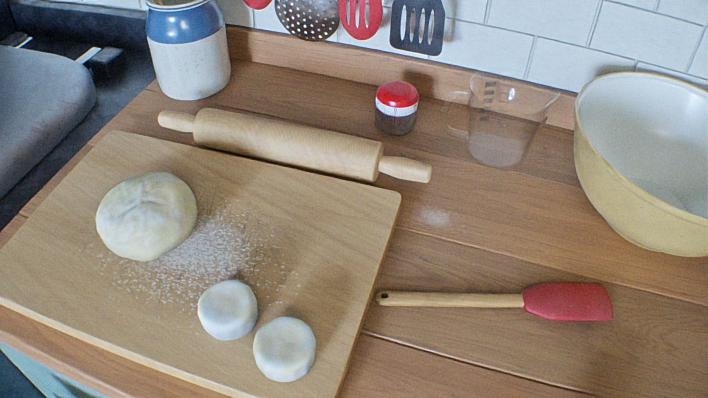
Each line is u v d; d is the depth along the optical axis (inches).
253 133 26.88
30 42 36.46
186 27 28.76
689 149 26.81
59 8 36.84
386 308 21.79
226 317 19.05
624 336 20.81
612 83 26.28
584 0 25.89
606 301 21.55
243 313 19.18
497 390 19.16
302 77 34.31
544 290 21.99
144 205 21.62
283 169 26.51
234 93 32.83
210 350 19.15
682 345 20.39
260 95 32.71
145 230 21.03
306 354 18.09
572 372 19.66
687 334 20.78
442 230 25.00
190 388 18.87
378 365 19.89
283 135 26.60
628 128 27.80
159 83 32.07
